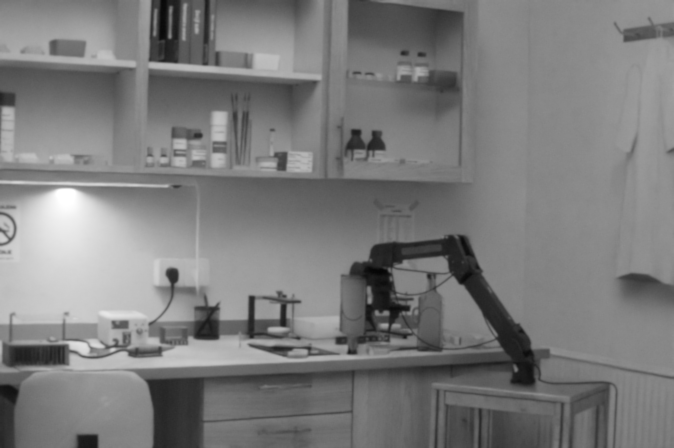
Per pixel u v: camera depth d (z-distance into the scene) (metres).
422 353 3.492
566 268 4.182
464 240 3.414
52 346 2.998
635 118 3.734
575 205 4.145
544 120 4.302
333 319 3.963
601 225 4.024
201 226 3.785
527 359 3.257
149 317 3.707
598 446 3.294
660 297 3.766
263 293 3.894
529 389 3.166
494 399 3.159
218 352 3.394
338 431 3.349
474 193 4.282
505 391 3.140
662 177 3.646
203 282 3.747
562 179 4.209
